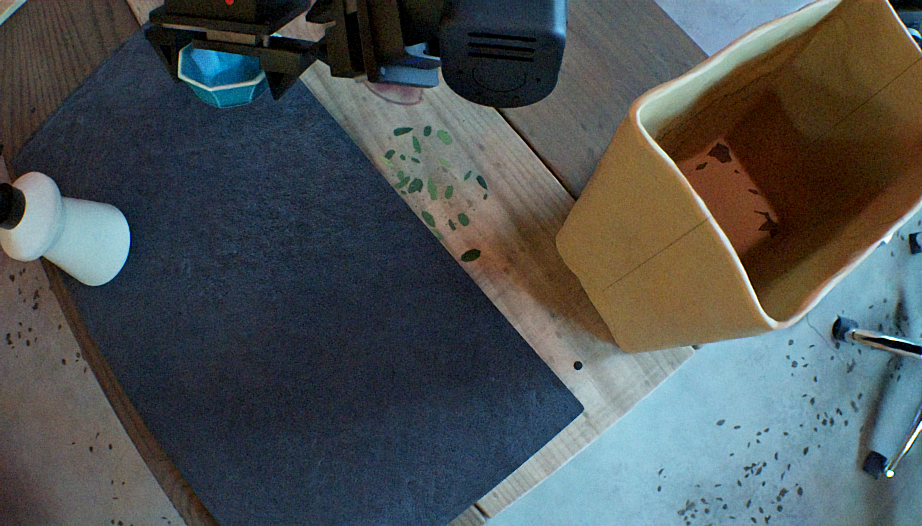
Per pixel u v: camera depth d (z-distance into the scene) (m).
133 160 0.491
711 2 0.657
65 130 0.500
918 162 0.284
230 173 0.487
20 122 0.508
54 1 0.537
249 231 0.477
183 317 0.465
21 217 0.337
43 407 1.332
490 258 0.475
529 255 0.475
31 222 0.345
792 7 0.658
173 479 0.445
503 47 0.261
